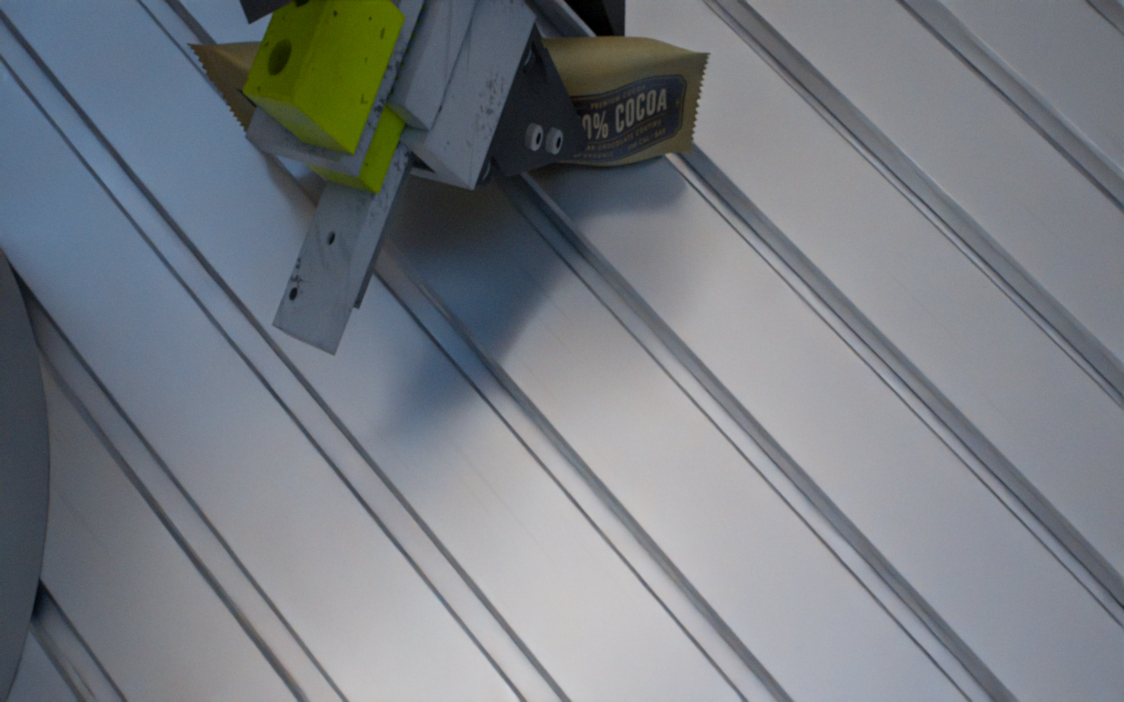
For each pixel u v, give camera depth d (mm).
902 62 408
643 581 362
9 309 368
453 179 295
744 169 398
